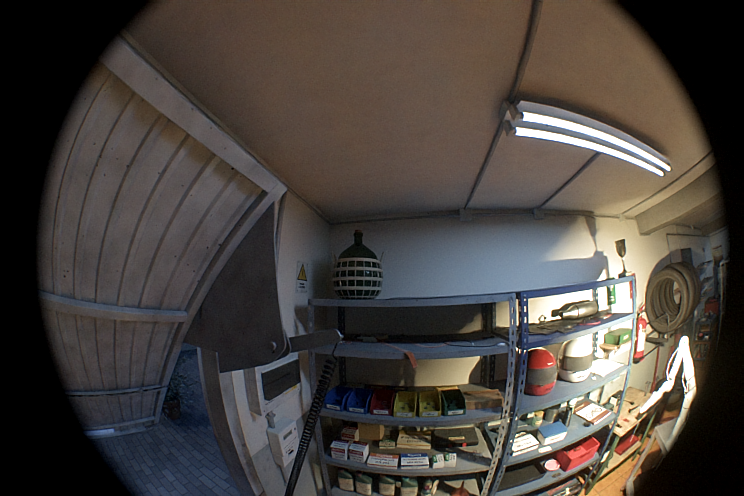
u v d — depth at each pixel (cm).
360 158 83.2
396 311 130.8
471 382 111.8
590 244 110.9
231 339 46.8
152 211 25.5
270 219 51.5
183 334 50.0
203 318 50.4
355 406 88.0
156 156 20.5
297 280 105.3
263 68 35.0
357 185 105.9
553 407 82.2
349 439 94.4
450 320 123.4
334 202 124.9
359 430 103.9
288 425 66.9
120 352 25.0
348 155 80.7
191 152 27.1
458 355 79.1
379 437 99.5
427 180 100.9
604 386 81.2
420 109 56.2
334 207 132.2
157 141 18.8
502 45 27.9
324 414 82.8
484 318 118.7
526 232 124.5
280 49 30.6
